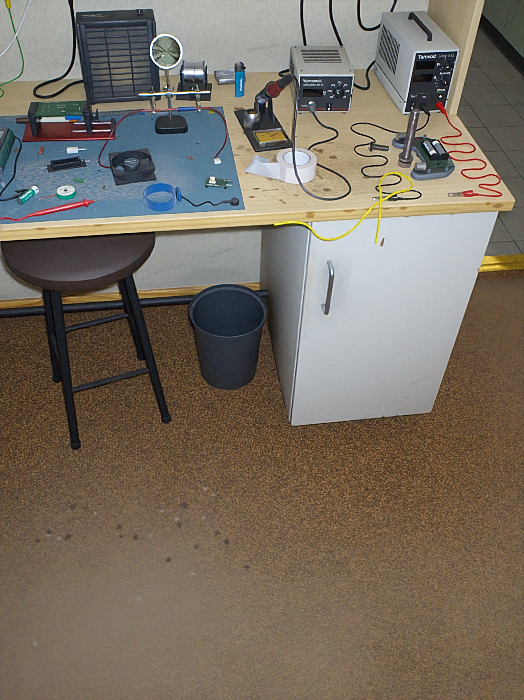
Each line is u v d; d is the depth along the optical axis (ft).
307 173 4.402
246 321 6.541
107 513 5.560
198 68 5.123
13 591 5.086
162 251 6.810
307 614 5.041
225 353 6.065
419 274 4.835
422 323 5.207
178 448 6.019
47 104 4.677
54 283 4.636
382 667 4.794
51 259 4.687
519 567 5.342
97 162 4.536
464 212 4.419
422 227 4.532
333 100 5.002
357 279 4.787
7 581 5.138
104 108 5.055
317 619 5.017
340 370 5.469
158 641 4.871
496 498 5.766
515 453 6.090
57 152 4.607
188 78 5.157
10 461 5.870
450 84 4.994
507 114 10.412
